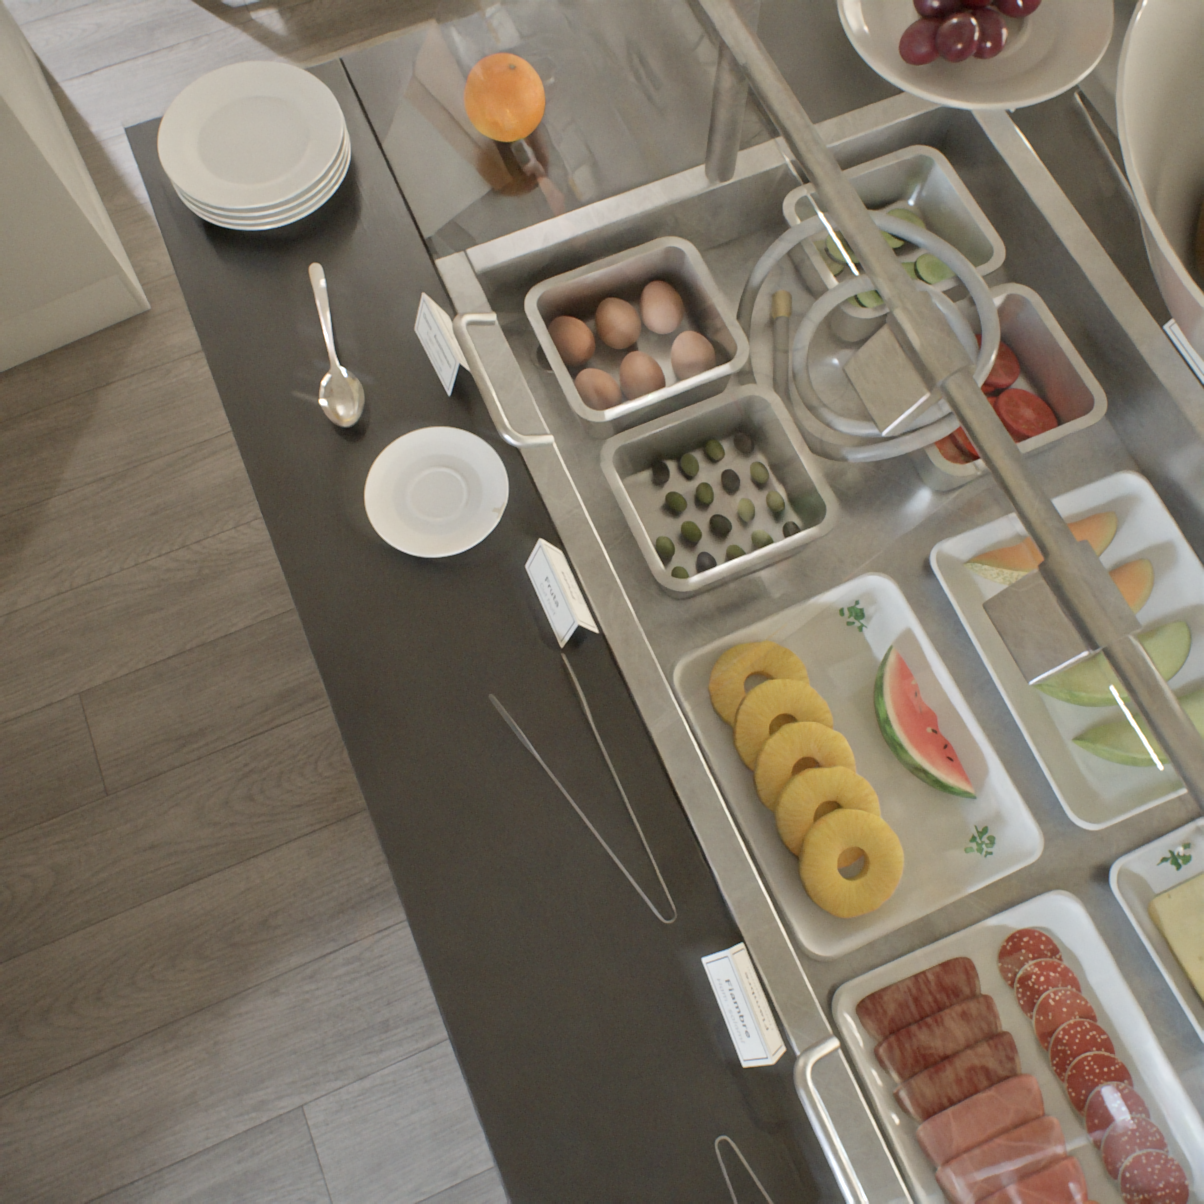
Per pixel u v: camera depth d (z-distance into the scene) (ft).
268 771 5.624
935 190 3.414
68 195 5.624
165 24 7.375
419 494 2.865
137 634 5.887
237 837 5.510
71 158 6.421
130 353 6.492
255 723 5.712
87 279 6.164
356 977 5.275
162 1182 4.979
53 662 5.838
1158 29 1.228
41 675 5.813
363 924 5.359
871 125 3.298
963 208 3.316
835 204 1.519
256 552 6.045
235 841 5.504
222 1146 5.027
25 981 5.284
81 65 7.259
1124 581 3.020
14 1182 4.985
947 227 3.424
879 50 1.479
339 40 7.311
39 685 5.794
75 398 6.391
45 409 6.368
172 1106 5.087
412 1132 5.039
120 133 7.060
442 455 2.904
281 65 3.215
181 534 6.086
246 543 6.064
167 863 5.470
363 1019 5.209
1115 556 3.114
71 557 6.045
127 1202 4.952
